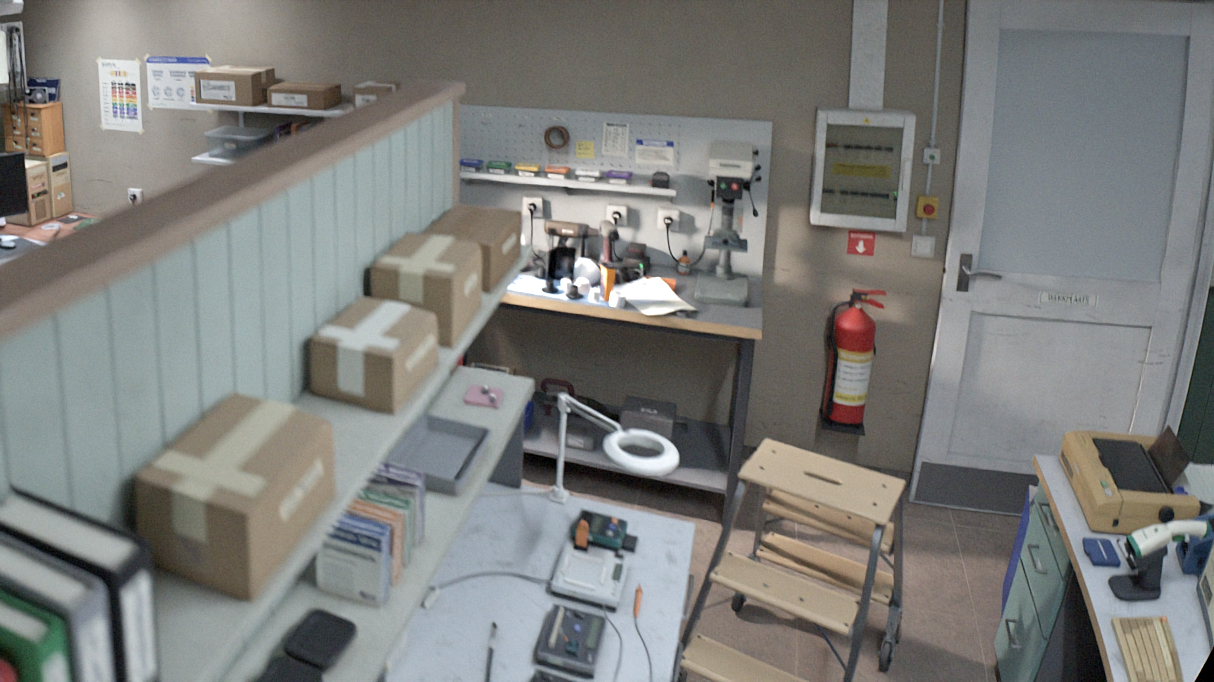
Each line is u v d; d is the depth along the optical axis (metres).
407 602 1.521
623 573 1.921
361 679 1.350
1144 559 1.507
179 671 0.939
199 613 1.031
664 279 3.458
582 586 1.891
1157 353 2.565
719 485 3.160
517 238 2.155
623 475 3.565
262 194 1.384
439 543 1.678
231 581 1.055
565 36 3.774
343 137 1.693
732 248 3.201
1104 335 2.682
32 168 5.226
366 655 1.401
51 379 1.007
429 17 4.100
